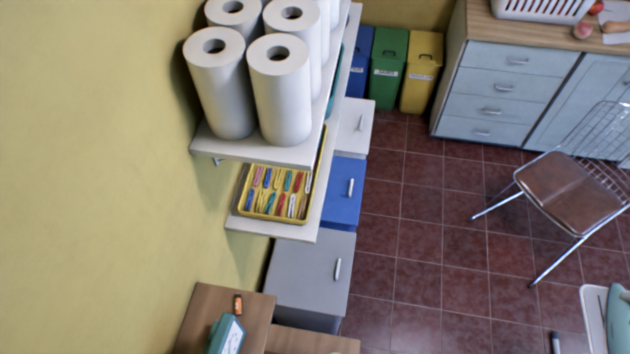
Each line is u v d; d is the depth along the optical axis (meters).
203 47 0.720
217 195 1.055
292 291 1.633
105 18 0.535
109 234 0.613
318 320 1.723
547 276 2.245
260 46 0.712
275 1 0.783
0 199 0.418
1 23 0.391
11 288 0.447
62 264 0.522
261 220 1.150
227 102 0.757
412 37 2.634
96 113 0.544
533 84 2.191
